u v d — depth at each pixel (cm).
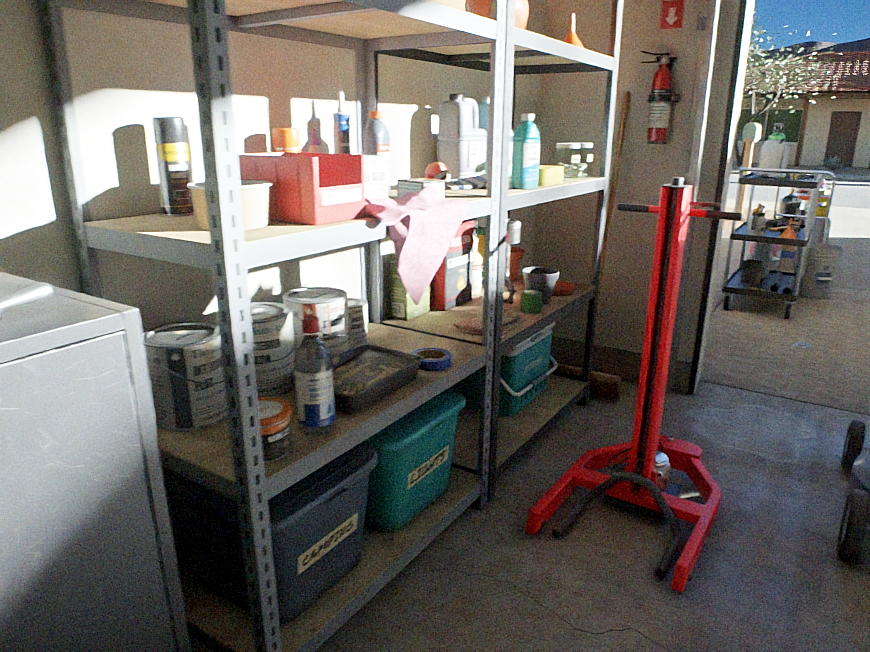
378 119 167.9
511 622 149.9
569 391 258.9
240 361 101.9
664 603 155.9
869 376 302.4
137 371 86.9
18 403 74.0
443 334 192.5
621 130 263.3
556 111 281.9
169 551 96.9
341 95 166.2
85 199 120.1
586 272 294.0
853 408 266.9
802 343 349.6
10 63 105.3
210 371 129.5
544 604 155.8
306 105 165.0
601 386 275.7
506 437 220.0
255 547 112.5
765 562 170.6
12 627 77.7
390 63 190.7
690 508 181.1
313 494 131.4
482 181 191.1
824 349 340.3
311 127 168.0
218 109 89.9
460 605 155.4
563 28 270.5
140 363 87.1
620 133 263.6
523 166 186.4
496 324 180.4
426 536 167.7
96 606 87.5
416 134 208.5
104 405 83.6
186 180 128.0
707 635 145.6
